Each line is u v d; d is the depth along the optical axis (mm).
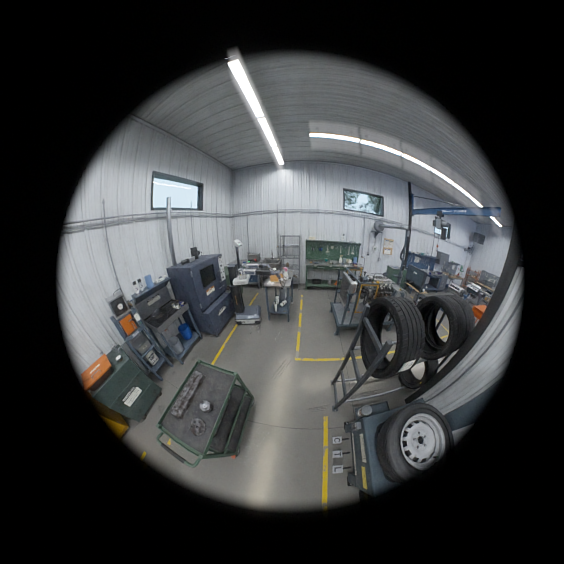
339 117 1038
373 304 966
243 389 1016
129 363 571
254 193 3808
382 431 362
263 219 4178
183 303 1807
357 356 1886
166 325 1345
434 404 419
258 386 1462
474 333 318
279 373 1703
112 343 571
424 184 2300
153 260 1510
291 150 2539
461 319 446
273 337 2457
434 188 2148
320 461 452
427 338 916
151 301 1443
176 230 1976
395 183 2941
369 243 4053
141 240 1181
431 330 988
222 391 720
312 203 3808
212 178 2622
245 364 1818
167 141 812
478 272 2311
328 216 3916
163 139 712
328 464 404
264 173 3492
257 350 2129
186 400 515
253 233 4400
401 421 332
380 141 1390
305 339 2402
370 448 318
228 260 4370
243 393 970
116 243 719
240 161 2911
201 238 2849
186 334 1884
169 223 1593
